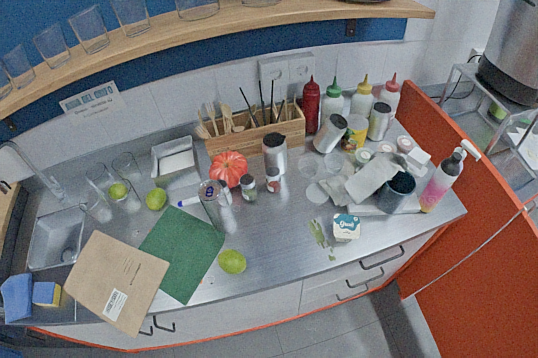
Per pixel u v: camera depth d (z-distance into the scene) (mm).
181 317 715
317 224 656
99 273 591
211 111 748
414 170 704
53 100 600
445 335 941
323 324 1289
